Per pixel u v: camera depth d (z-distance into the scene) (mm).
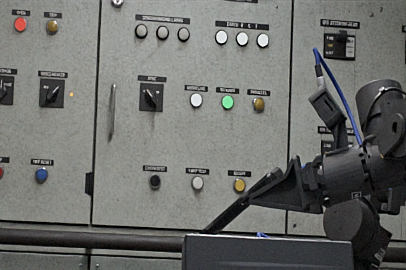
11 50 2674
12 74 2670
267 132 2755
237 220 2727
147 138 2708
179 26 2742
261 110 2752
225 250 840
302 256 845
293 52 2783
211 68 2746
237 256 839
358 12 2817
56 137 2675
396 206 1686
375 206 1663
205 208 2717
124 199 2688
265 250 844
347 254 850
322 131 2777
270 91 2764
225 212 1516
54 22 2682
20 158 2658
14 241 2576
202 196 2718
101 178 2684
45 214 2657
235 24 2762
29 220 2650
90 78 2698
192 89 2733
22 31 2677
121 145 2697
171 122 2720
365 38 2814
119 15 2721
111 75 2707
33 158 2663
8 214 2644
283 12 2785
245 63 2760
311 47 2791
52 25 2680
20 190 2652
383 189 1499
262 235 1706
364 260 1675
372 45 2816
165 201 2703
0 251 2656
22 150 2660
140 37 2718
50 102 2676
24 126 2665
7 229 2580
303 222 2753
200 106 2734
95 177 2682
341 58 2796
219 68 2749
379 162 1482
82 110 2689
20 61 2676
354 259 1669
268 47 2772
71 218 2666
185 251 837
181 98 2729
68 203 2667
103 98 2699
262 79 2763
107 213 2680
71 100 2687
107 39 2712
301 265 842
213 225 1520
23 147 2661
